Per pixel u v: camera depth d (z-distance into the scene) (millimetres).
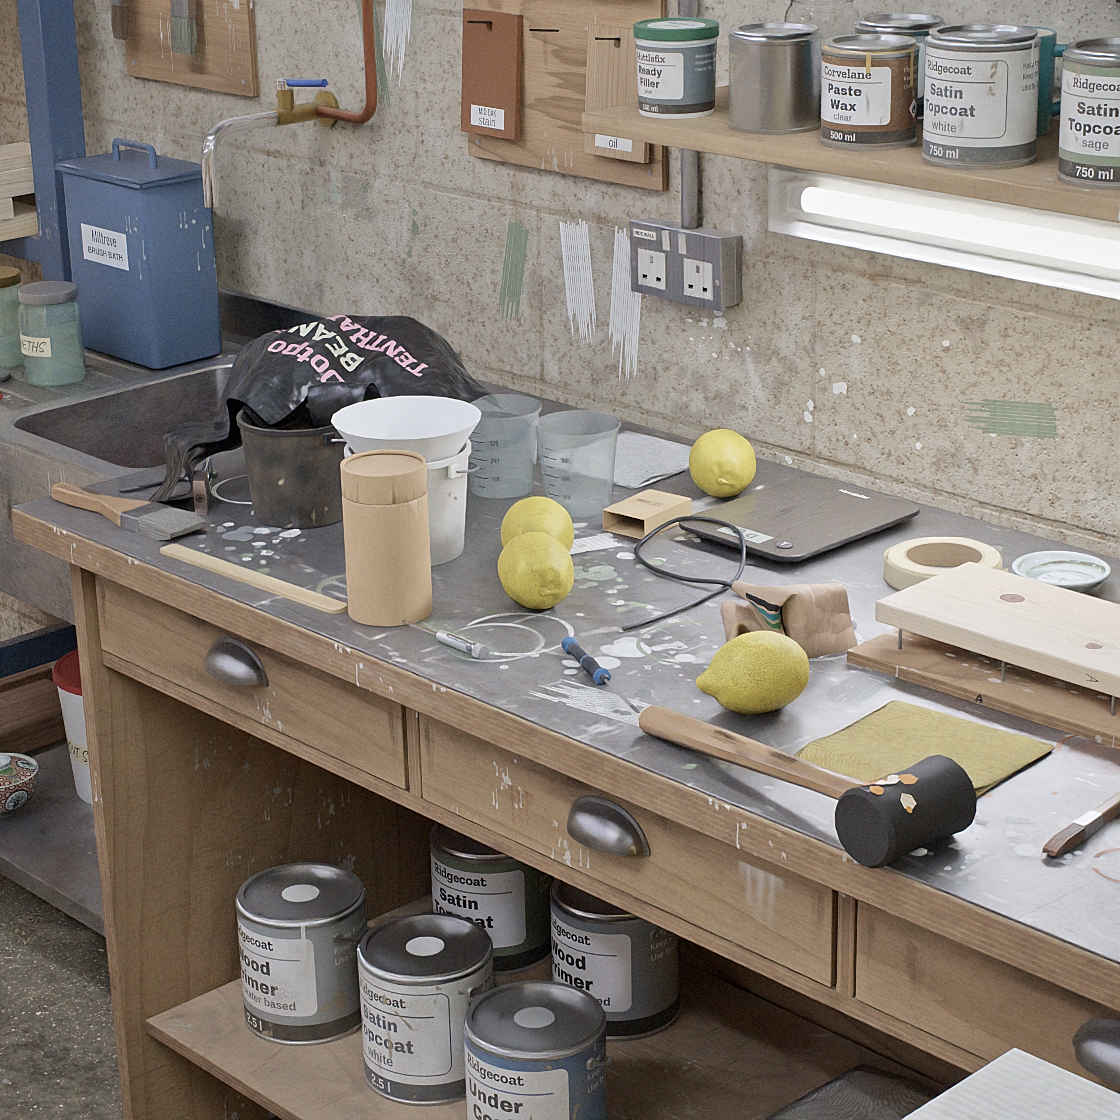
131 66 3611
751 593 2296
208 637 2661
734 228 2834
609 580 2526
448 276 3227
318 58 3310
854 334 2742
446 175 3179
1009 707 2188
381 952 2826
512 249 3120
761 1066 2884
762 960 2143
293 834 3112
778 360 2836
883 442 2751
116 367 3453
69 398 3290
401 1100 2825
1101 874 1900
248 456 2689
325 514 2694
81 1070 3321
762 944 2135
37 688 4078
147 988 3006
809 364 2802
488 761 2354
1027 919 1839
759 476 2830
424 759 2428
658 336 2970
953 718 2175
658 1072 2877
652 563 2567
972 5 2514
